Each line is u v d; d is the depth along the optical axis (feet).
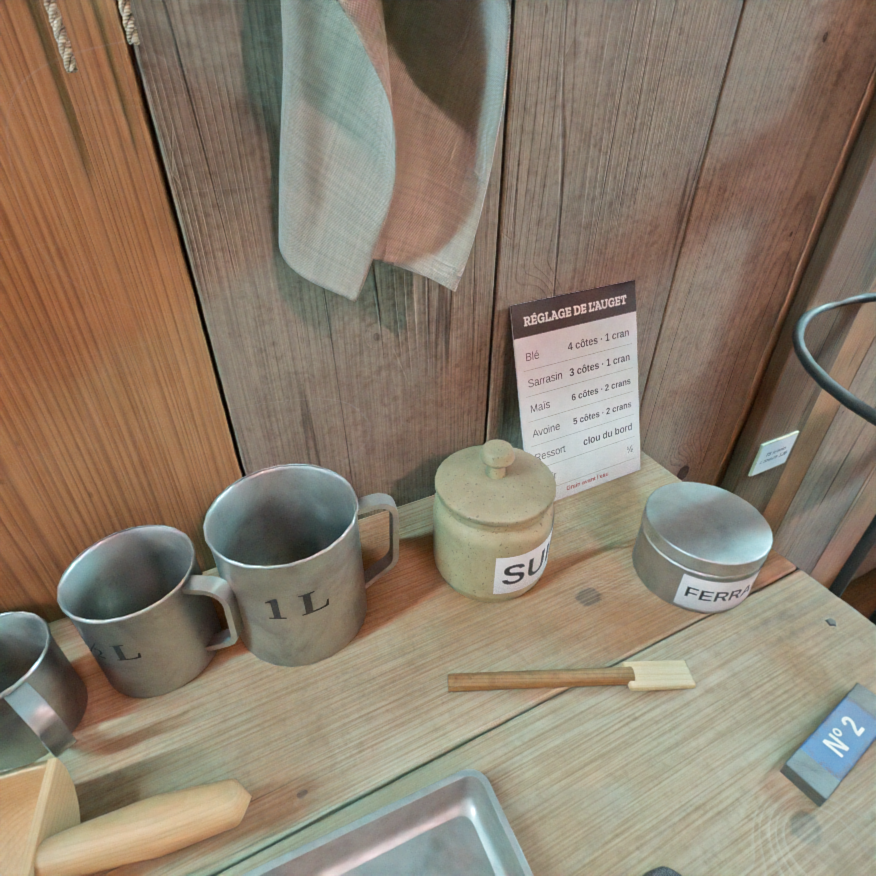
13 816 1.084
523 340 1.721
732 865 1.086
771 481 2.983
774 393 2.507
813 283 2.228
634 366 1.938
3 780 1.044
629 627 1.523
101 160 1.068
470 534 1.443
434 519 1.568
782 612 1.561
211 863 1.090
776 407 2.578
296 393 1.520
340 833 1.066
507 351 1.779
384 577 1.666
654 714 1.326
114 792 1.193
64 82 0.988
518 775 1.217
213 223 1.209
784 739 1.279
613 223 1.699
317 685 1.388
